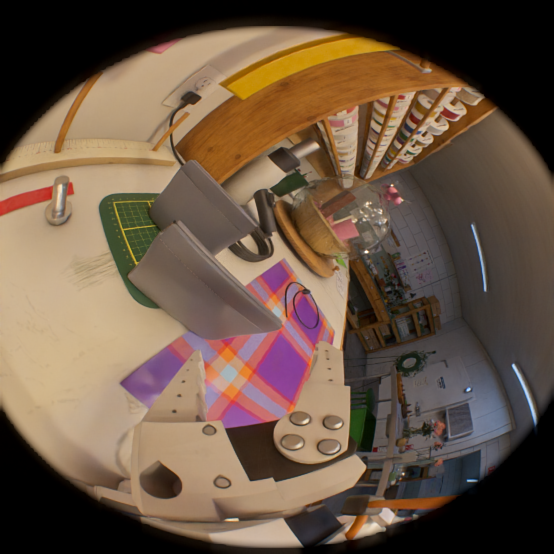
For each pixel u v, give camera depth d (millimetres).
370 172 865
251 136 219
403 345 3478
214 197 144
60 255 84
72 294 89
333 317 510
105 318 109
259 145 226
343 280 828
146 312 144
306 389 55
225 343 200
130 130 143
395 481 300
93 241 116
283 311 321
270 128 202
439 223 2348
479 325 1955
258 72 60
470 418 841
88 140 85
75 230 100
